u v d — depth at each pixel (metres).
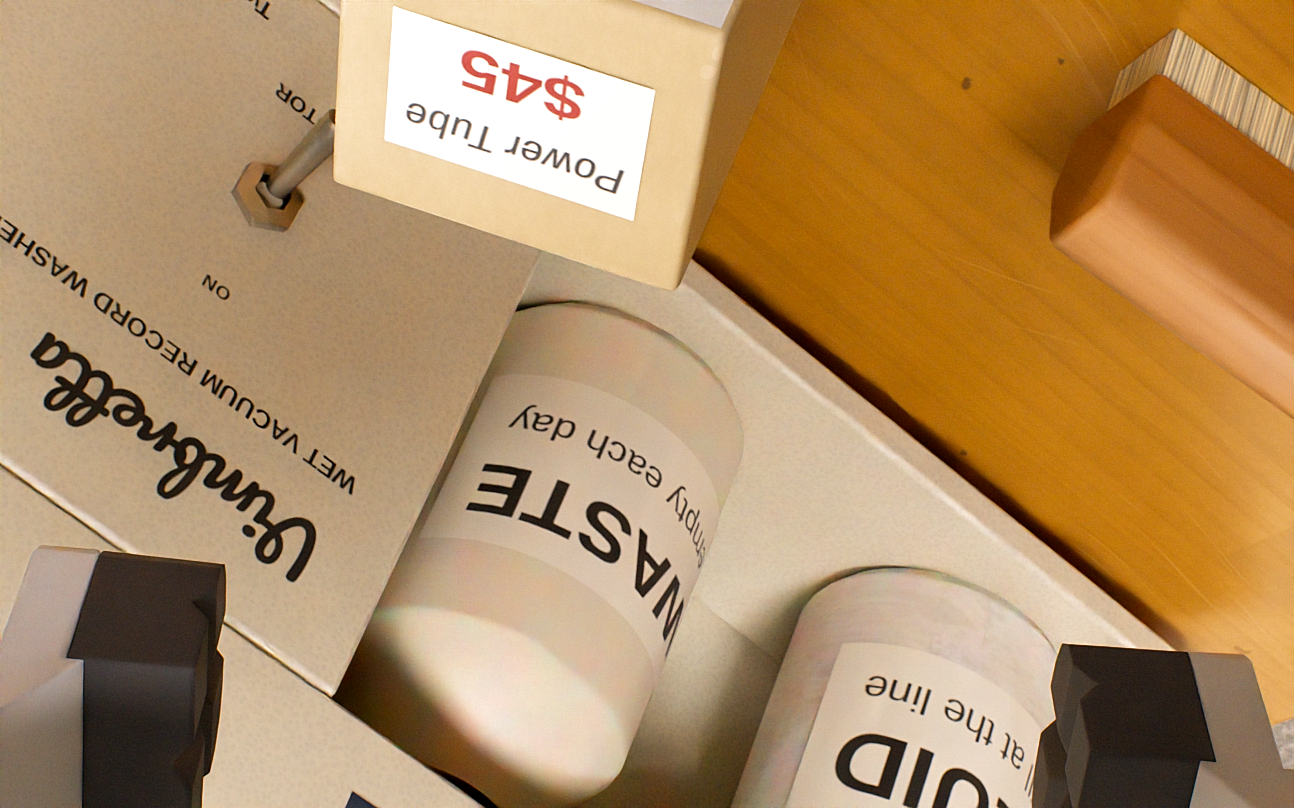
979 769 0.574
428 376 0.515
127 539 0.468
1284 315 0.487
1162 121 0.485
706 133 0.378
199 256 0.495
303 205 0.512
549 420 0.549
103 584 0.226
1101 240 0.484
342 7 0.381
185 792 0.223
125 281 0.485
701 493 0.561
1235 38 0.504
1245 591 0.613
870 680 0.581
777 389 0.573
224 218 0.501
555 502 0.538
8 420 0.463
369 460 0.501
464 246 0.531
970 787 0.571
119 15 0.503
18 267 0.474
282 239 0.507
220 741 0.465
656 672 0.548
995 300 0.571
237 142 0.509
